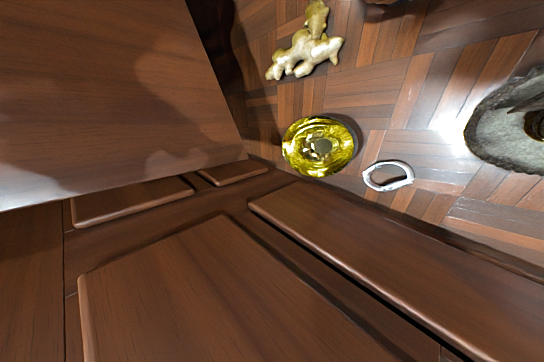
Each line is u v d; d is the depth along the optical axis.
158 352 0.117
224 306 0.146
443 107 0.218
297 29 0.297
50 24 0.167
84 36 0.182
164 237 0.229
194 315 0.139
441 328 0.146
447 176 0.244
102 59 0.191
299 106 0.358
